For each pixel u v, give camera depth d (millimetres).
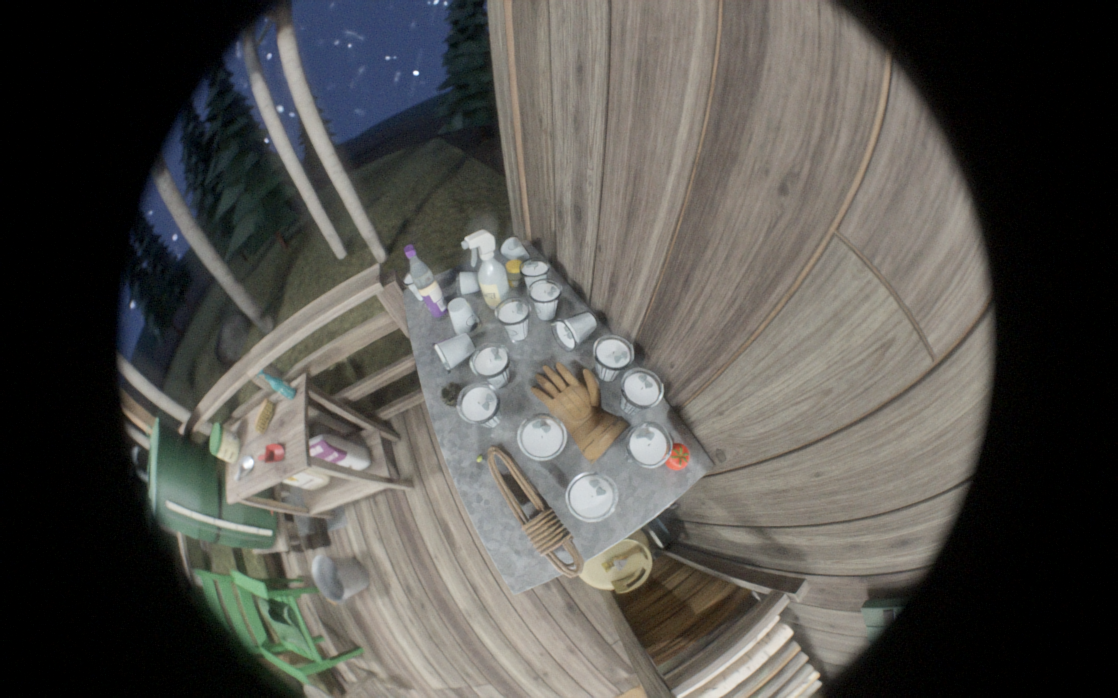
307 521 828
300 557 676
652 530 694
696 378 439
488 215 2798
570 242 658
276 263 3012
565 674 495
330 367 1610
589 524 412
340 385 1518
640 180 346
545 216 721
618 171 376
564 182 537
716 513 506
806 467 232
